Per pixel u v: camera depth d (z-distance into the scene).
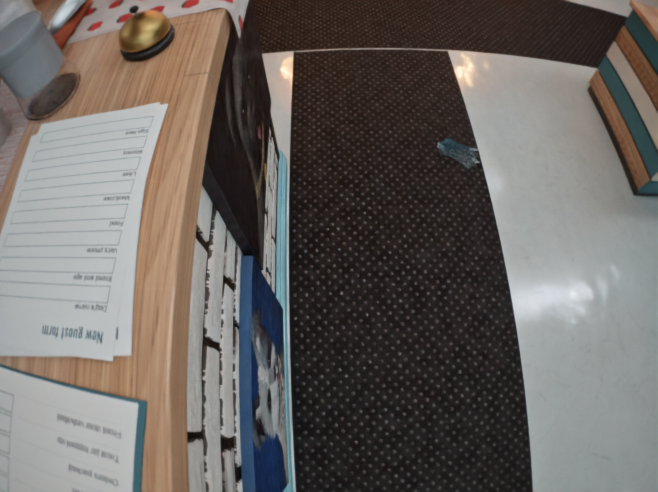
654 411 1.132
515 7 1.983
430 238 1.388
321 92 1.647
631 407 1.146
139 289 0.339
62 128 0.411
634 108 1.376
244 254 0.782
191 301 0.479
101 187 0.376
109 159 0.390
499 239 1.390
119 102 0.430
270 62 1.730
